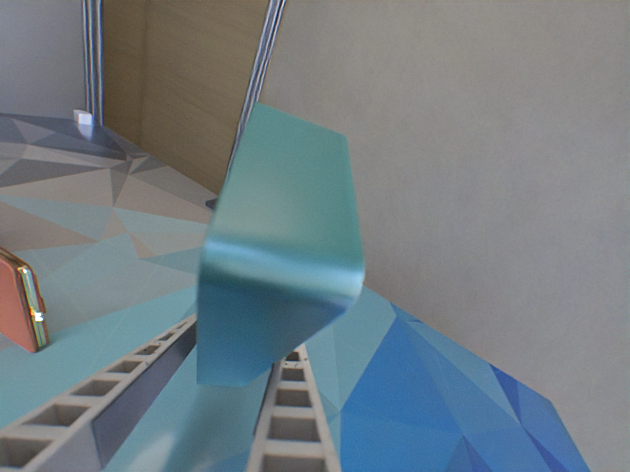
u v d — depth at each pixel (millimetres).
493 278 590
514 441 357
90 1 543
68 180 439
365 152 617
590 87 431
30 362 216
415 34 504
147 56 793
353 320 435
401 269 676
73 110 638
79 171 474
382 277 706
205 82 737
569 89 442
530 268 553
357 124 604
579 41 420
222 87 720
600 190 467
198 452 212
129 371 93
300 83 627
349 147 629
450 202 576
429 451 294
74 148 536
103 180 482
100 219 392
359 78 570
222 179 829
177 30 720
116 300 293
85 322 260
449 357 457
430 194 588
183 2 685
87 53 598
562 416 627
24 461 63
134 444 200
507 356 635
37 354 223
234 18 642
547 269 541
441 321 677
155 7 725
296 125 69
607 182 460
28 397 198
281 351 77
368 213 663
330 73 592
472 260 596
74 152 523
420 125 551
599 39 410
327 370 330
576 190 481
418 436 304
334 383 318
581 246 505
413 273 666
